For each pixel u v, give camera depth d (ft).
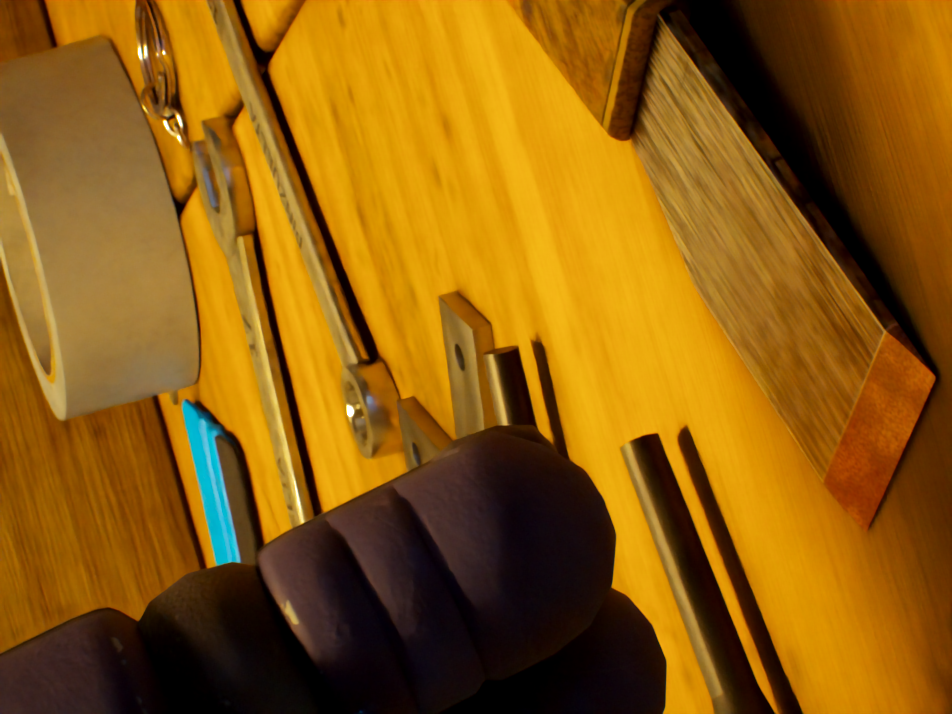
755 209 1.032
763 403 1.127
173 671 0.480
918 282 0.947
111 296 2.426
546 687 0.529
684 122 1.067
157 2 2.257
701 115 1.049
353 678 0.482
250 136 2.026
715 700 1.188
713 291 1.097
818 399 1.037
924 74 0.900
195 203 2.336
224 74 2.060
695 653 1.197
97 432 2.847
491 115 1.400
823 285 0.998
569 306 1.356
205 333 2.466
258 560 0.500
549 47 1.133
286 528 2.323
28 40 2.900
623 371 1.299
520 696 0.528
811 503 1.104
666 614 1.334
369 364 1.786
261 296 2.105
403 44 1.532
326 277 1.826
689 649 1.313
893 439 0.996
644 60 1.080
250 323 2.126
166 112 2.276
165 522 2.850
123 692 0.474
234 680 0.477
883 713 1.088
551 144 1.314
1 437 2.819
